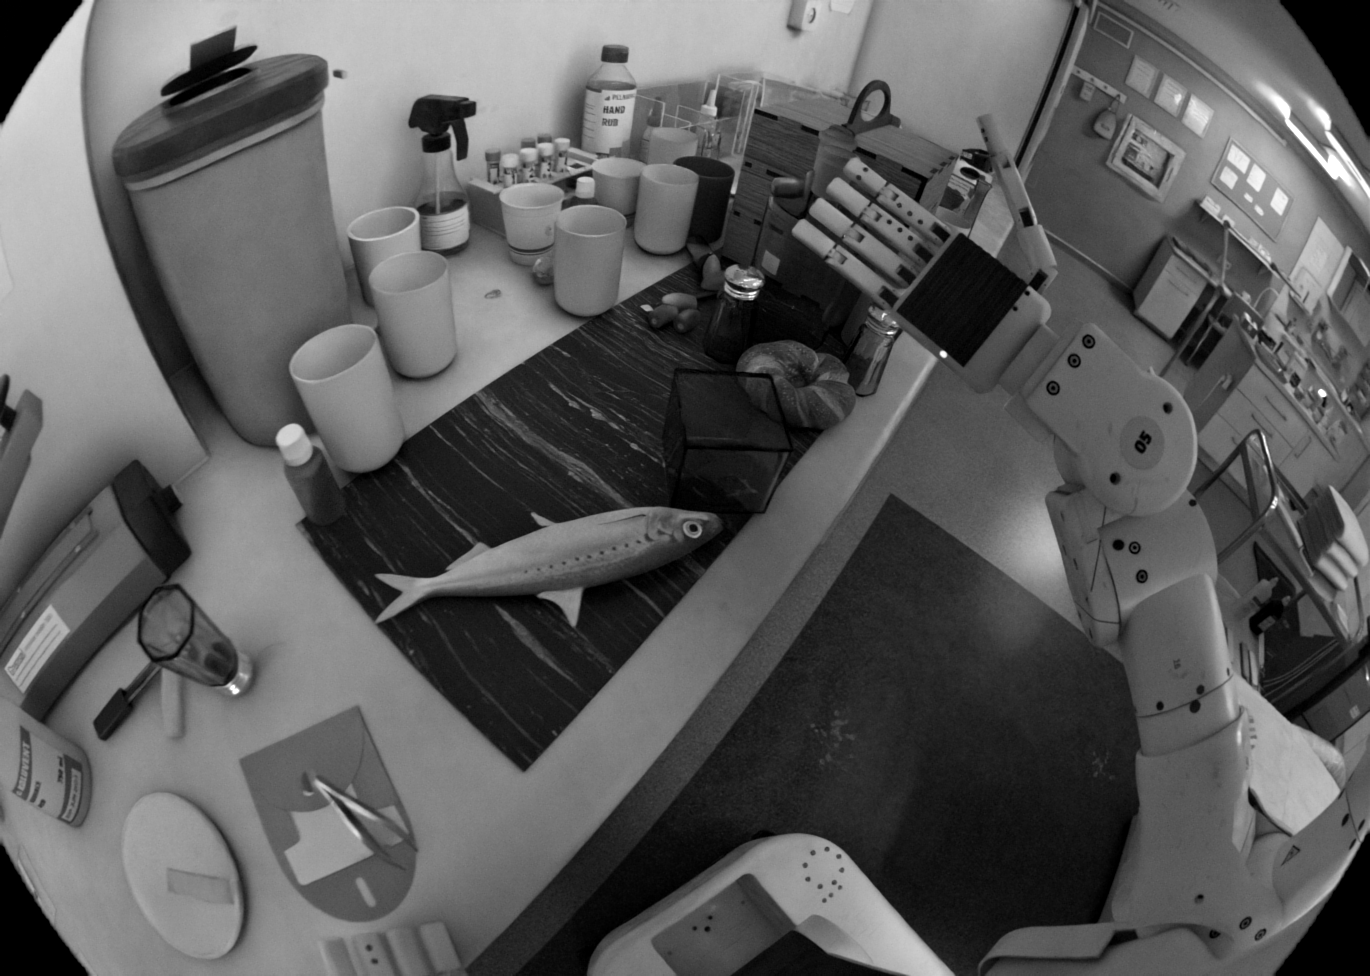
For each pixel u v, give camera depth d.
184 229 0.235
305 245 0.320
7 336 0.153
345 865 0.240
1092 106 3.081
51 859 0.121
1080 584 0.294
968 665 1.486
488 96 0.586
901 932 0.718
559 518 0.415
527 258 0.613
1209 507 2.209
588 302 0.544
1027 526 1.868
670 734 0.336
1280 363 1.980
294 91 0.231
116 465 0.300
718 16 0.794
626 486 0.442
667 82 0.828
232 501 0.373
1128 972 0.149
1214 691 0.209
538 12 0.543
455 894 0.248
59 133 0.117
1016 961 0.255
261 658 0.306
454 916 0.239
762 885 0.766
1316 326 2.456
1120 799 1.224
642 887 1.034
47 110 0.089
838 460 0.500
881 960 0.684
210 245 0.255
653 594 0.389
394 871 0.247
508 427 0.461
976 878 1.088
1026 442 2.174
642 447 0.469
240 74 0.274
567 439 0.463
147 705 0.256
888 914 0.740
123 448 0.302
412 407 0.463
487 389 0.485
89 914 0.115
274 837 0.236
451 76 0.522
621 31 0.670
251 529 0.362
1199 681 0.217
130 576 0.276
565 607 0.356
